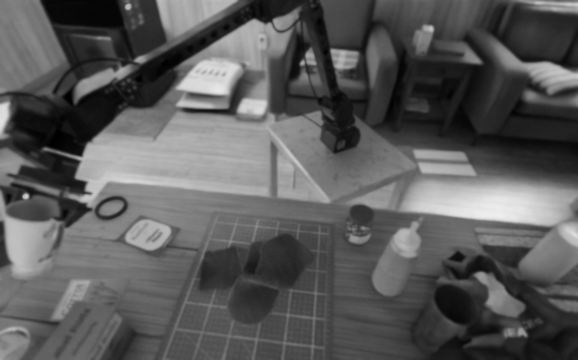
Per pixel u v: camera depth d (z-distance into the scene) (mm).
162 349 531
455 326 450
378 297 617
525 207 1838
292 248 667
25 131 485
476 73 2206
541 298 595
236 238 705
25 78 2536
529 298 594
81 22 2075
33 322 558
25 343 531
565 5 2117
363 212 668
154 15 2371
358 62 2242
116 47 2132
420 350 547
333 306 600
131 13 2080
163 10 2648
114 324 485
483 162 2141
